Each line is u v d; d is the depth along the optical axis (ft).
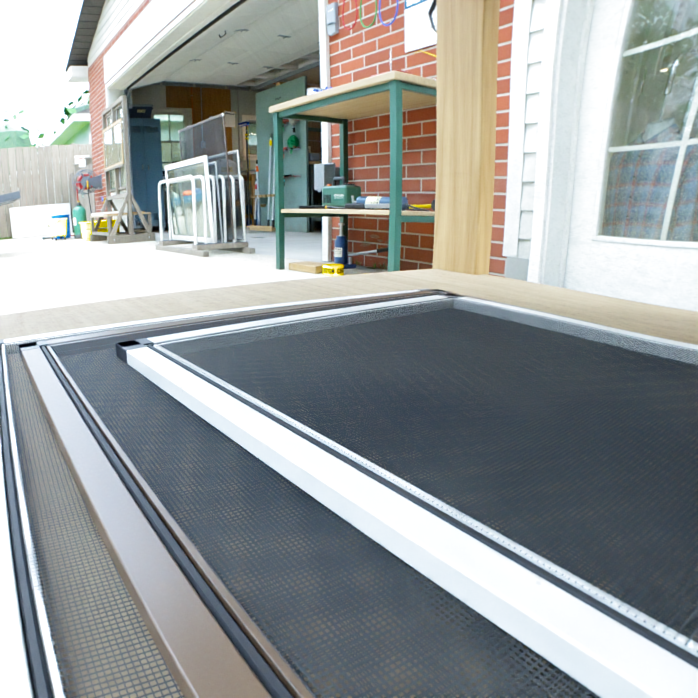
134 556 0.408
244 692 0.279
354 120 8.460
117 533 0.438
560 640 0.265
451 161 2.347
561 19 4.916
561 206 5.739
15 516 0.510
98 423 0.670
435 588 0.386
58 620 0.403
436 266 2.594
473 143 2.202
